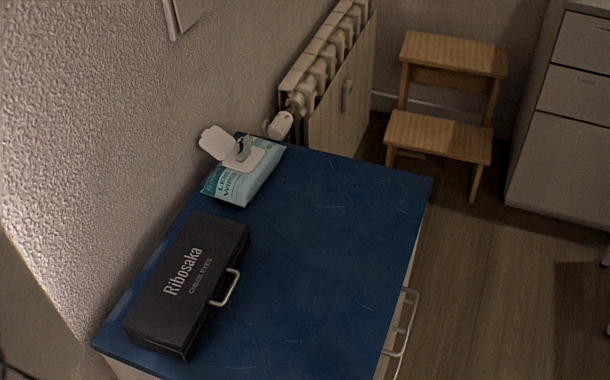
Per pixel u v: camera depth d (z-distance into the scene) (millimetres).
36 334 537
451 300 1670
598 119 1484
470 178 2046
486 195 1982
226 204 950
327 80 1407
